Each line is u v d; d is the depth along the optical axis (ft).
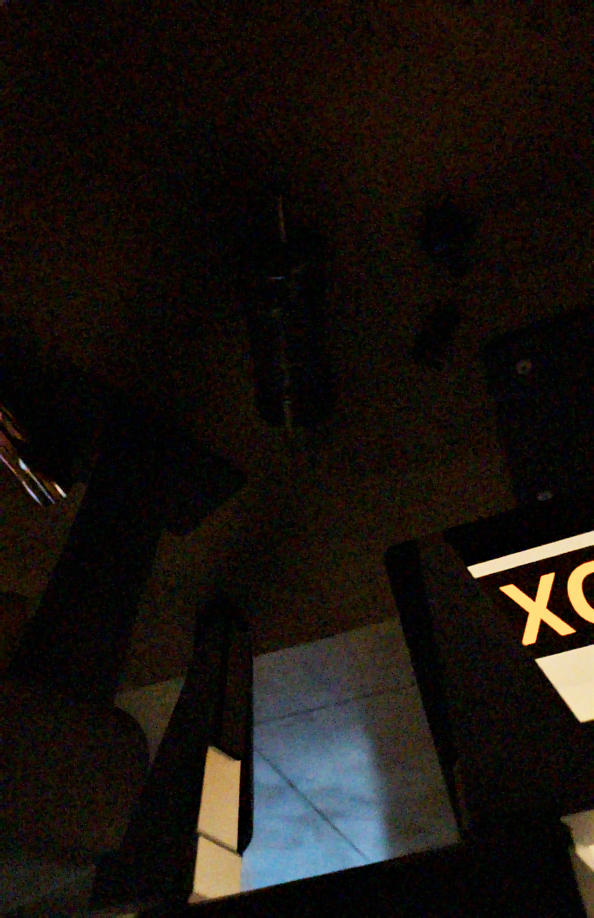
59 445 0.992
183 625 1.348
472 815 0.301
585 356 0.937
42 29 0.649
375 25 0.665
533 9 0.663
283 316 0.760
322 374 0.842
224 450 1.036
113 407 0.951
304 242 0.784
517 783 0.299
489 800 0.301
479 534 0.668
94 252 0.807
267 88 0.698
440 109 0.722
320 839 10.978
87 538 0.815
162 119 0.712
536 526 0.653
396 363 0.945
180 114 0.709
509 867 0.246
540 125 0.739
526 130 0.742
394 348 0.928
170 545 1.179
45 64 0.670
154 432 0.987
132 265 0.822
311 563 1.238
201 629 1.191
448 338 0.886
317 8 0.652
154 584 1.252
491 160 0.762
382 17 0.660
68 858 0.514
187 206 0.777
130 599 0.792
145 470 0.948
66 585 0.751
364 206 0.789
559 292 0.884
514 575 0.639
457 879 0.254
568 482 1.110
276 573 1.252
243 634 0.521
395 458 1.070
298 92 0.702
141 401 0.963
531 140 0.749
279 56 0.678
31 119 0.703
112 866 0.399
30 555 1.175
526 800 0.292
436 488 1.123
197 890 0.364
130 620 0.778
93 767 0.561
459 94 0.713
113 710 0.616
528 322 0.912
